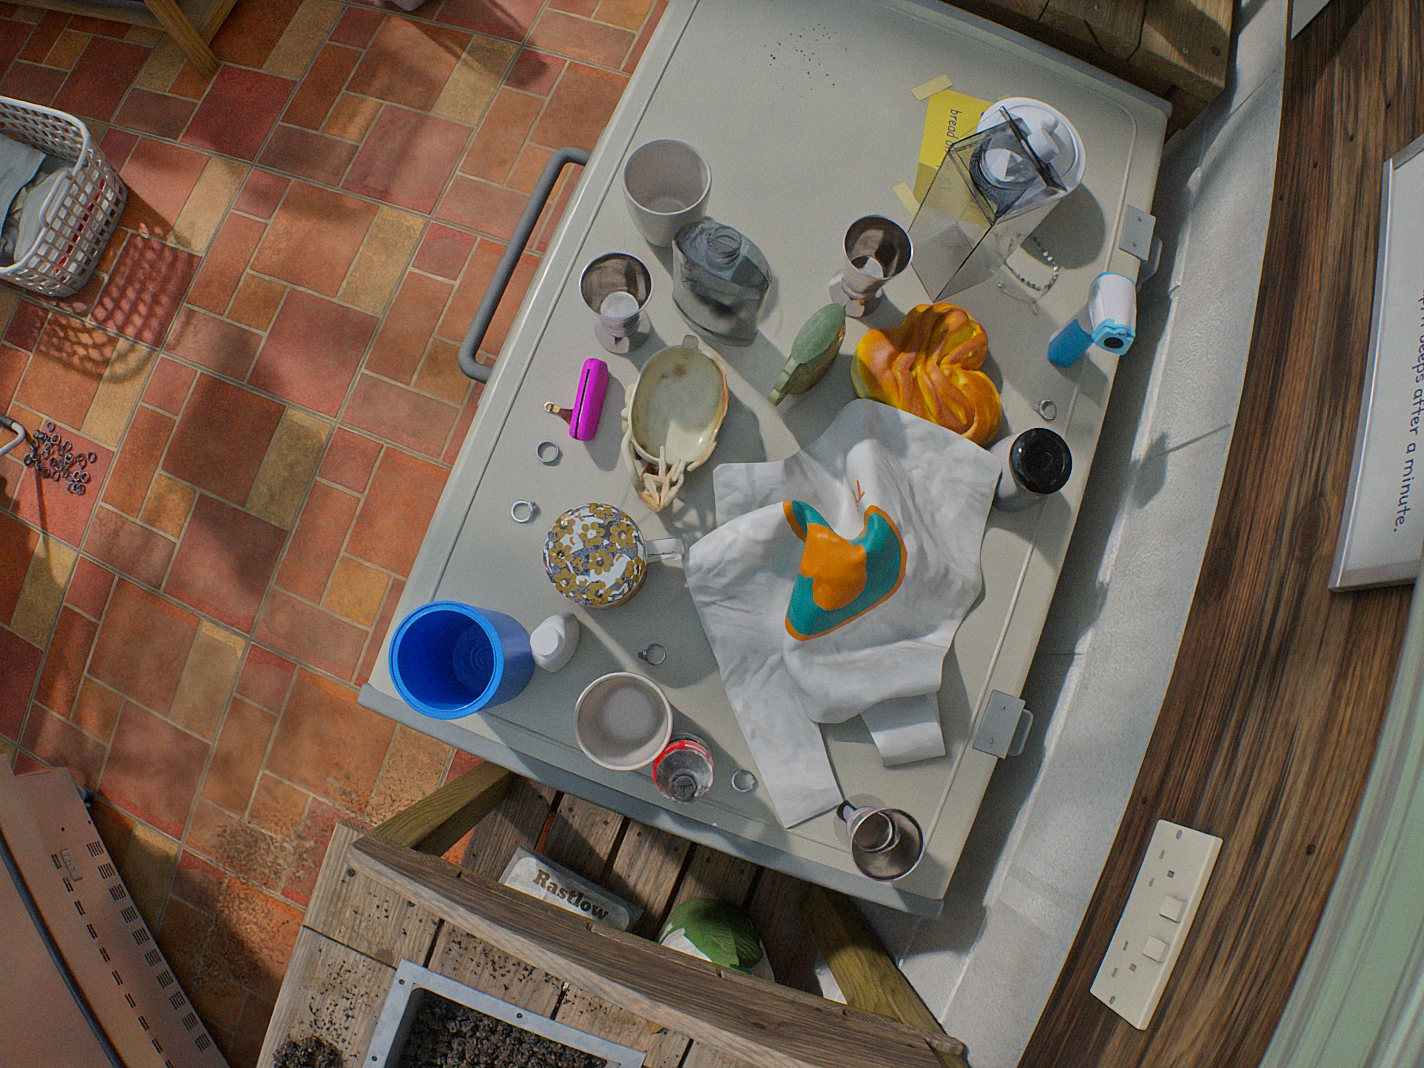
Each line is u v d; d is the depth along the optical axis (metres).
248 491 1.753
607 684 0.834
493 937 0.708
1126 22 0.942
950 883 1.045
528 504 0.893
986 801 1.048
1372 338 0.559
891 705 0.860
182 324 1.802
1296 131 0.775
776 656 0.868
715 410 0.893
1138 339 1.086
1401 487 0.489
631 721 0.862
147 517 1.745
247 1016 1.606
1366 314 0.590
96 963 1.320
